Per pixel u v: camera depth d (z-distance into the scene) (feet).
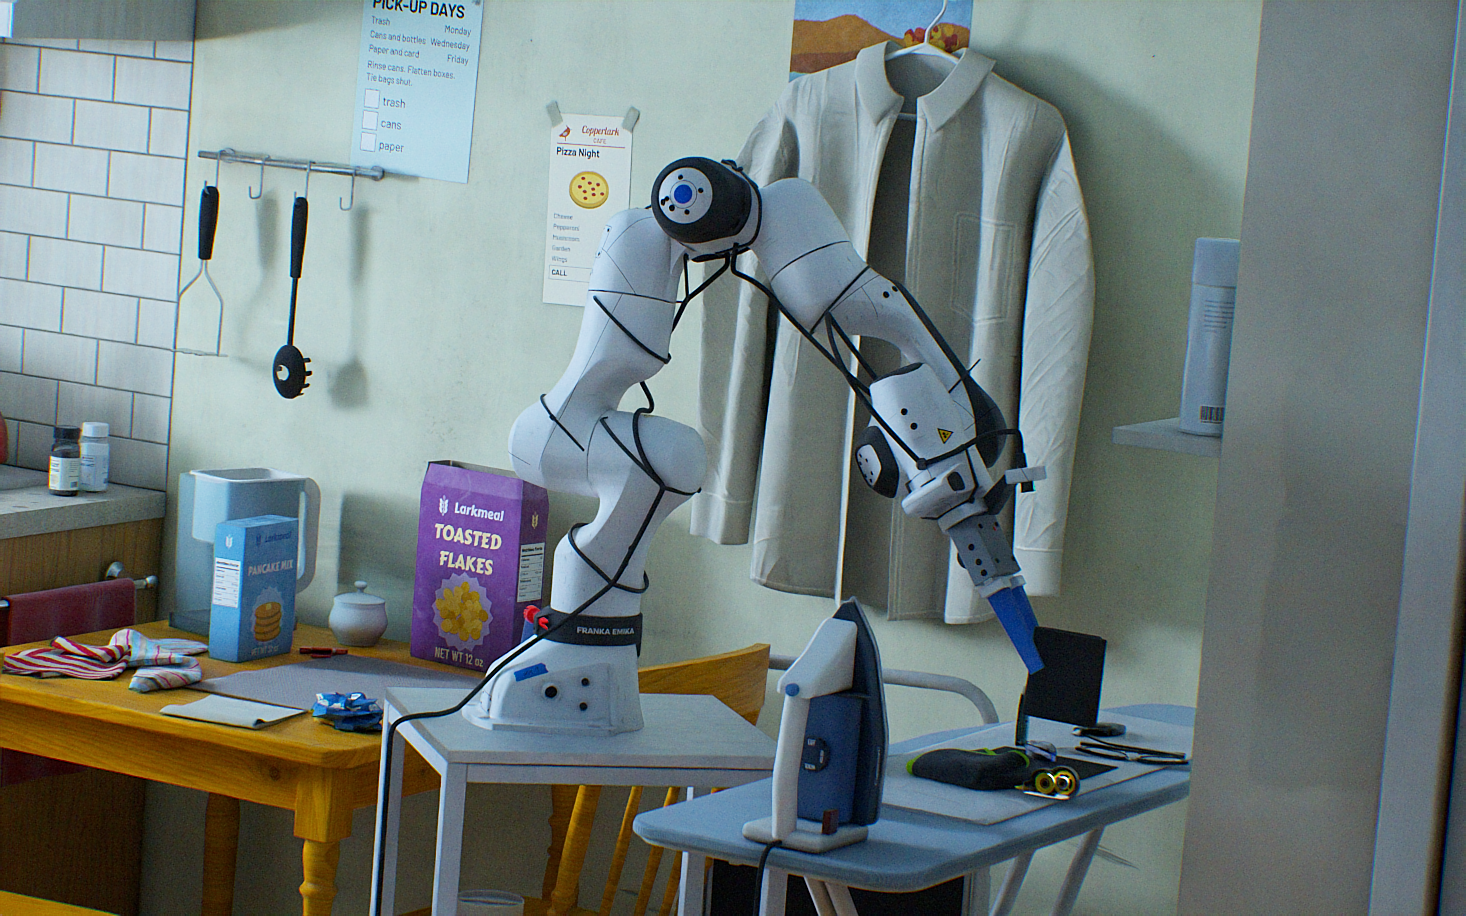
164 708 18.635
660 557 20.183
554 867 20.175
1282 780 15.822
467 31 20.558
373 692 19.480
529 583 20.142
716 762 16.545
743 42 19.760
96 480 21.472
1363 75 15.472
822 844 14.853
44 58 21.933
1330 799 15.726
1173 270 18.696
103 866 21.661
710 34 19.850
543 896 20.222
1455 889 15.570
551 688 16.775
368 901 21.213
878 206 19.343
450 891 16.340
